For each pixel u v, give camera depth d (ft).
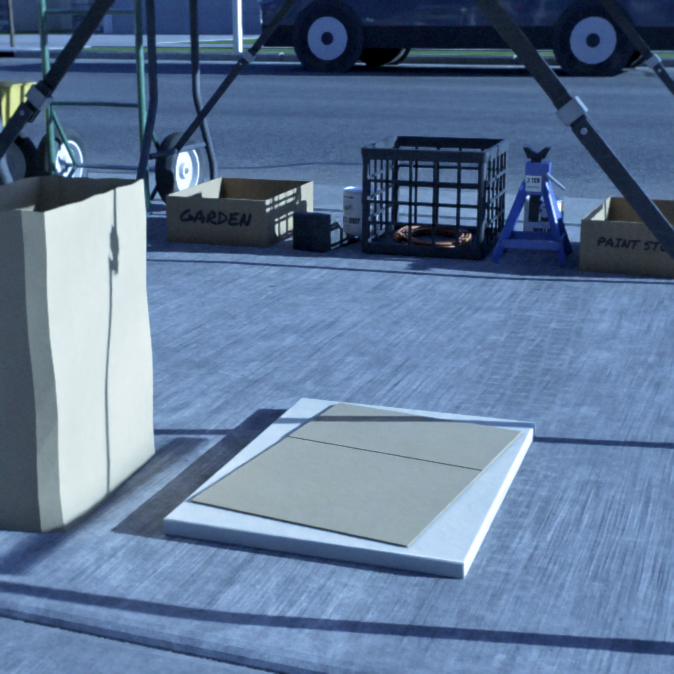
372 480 5.127
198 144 11.686
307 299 8.687
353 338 7.653
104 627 4.109
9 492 4.804
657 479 5.349
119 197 5.054
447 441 5.579
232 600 4.256
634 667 3.819
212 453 5.669
